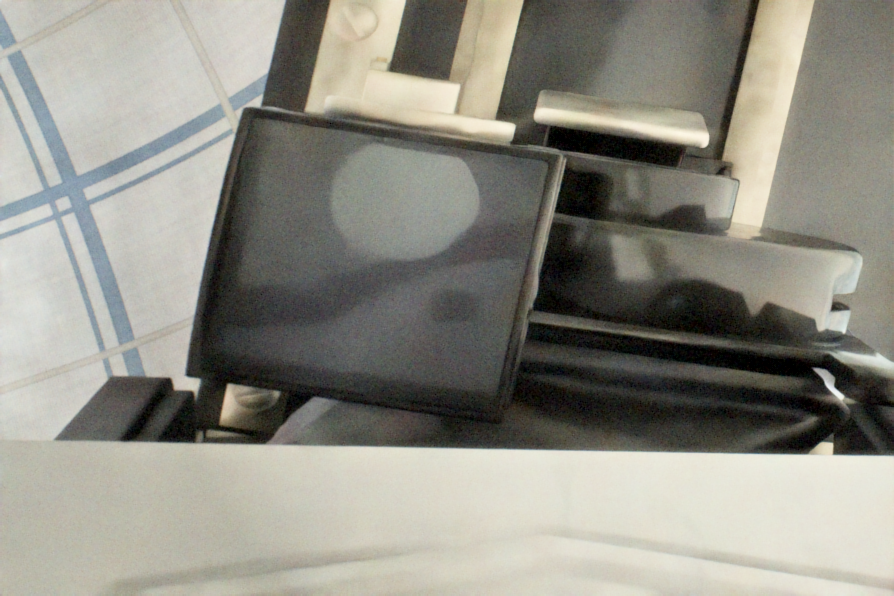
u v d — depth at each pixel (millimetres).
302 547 96
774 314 181
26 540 96
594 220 175
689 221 181
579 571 97
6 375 273
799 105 242
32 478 107
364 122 147
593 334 173
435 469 113
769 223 242
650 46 240
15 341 273
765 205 241
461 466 114
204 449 115
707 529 103
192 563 93
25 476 107
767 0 238
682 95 241
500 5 235
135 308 274
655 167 180
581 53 239
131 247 273
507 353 140
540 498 107
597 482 112
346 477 110
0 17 269
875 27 242
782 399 172
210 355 145
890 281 243
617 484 111
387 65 235
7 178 271
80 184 271
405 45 237
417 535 99
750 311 179
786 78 241
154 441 164
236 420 236
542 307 175
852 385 162
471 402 146
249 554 95
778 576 95
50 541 96
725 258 177
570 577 96
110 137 271
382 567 94
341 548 96
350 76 236
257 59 272
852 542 102
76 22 269
